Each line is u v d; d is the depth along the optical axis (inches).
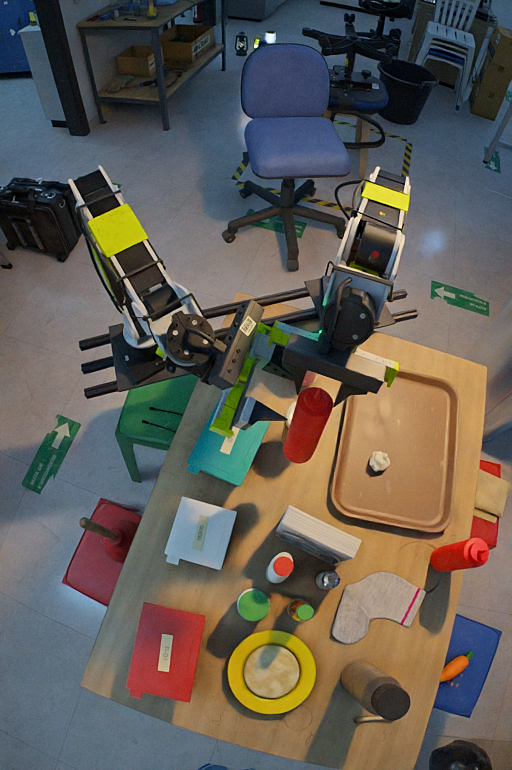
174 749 46.77
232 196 92.99
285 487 35.67
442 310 81.46
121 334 39.59
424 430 38.34
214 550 31.37
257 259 84.55
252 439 34.66
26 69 118.96
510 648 54.06
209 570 32.34
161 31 114.99
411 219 92.96
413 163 103.70
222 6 104.04
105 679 27.85
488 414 60.07
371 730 26.95
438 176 101.96
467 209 96.63
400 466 36.73
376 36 138.54
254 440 34.68
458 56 105.44
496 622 56.01
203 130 105.57
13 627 52.44
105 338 40.28
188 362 21.61
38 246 81.24
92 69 94.03
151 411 50.28
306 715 27.50
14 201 71.10
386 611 31.19
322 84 66.92
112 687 27.61
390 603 31.45
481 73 112.95
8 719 45.96
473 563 27.34
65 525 60.13
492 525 45.78
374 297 19.65
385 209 22.00
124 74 103.05
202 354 21.39
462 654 39.18
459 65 106.05
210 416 35.41
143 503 62.54
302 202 93.11
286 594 31.78
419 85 98.45
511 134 118.53
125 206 24.41
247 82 65.48
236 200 92.40
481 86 112.27
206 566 32.47
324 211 92.12
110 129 105.63
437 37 100.70
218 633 30.17
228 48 134.12
